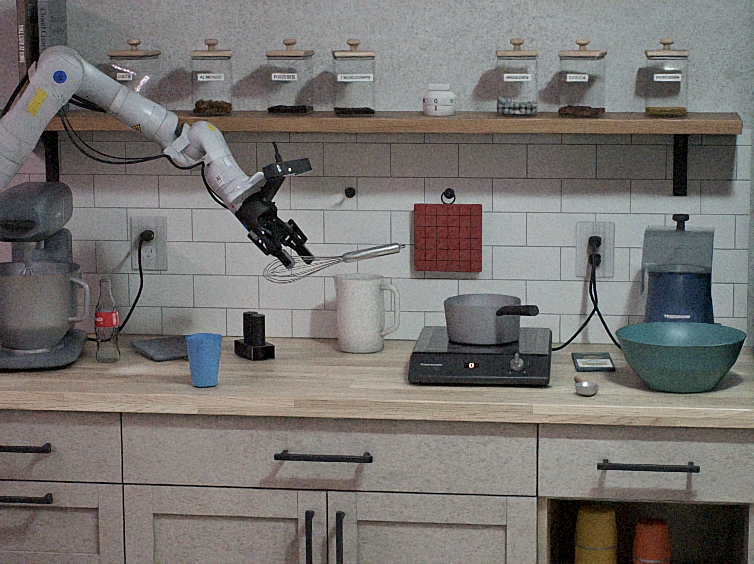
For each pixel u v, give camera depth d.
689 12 4.106
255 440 3.762
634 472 3.667
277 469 3.766
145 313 4.369
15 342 3.992
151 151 4.308
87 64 3.842
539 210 4.208
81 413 3.804
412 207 4.246
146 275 4.355
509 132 3.979
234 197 3.776
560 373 3.927
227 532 3.809
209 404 3.741
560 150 4.181
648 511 4.270
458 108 4.207
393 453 3.728
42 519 3.859
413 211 4.247
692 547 4.269
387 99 4.226
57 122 4.109
